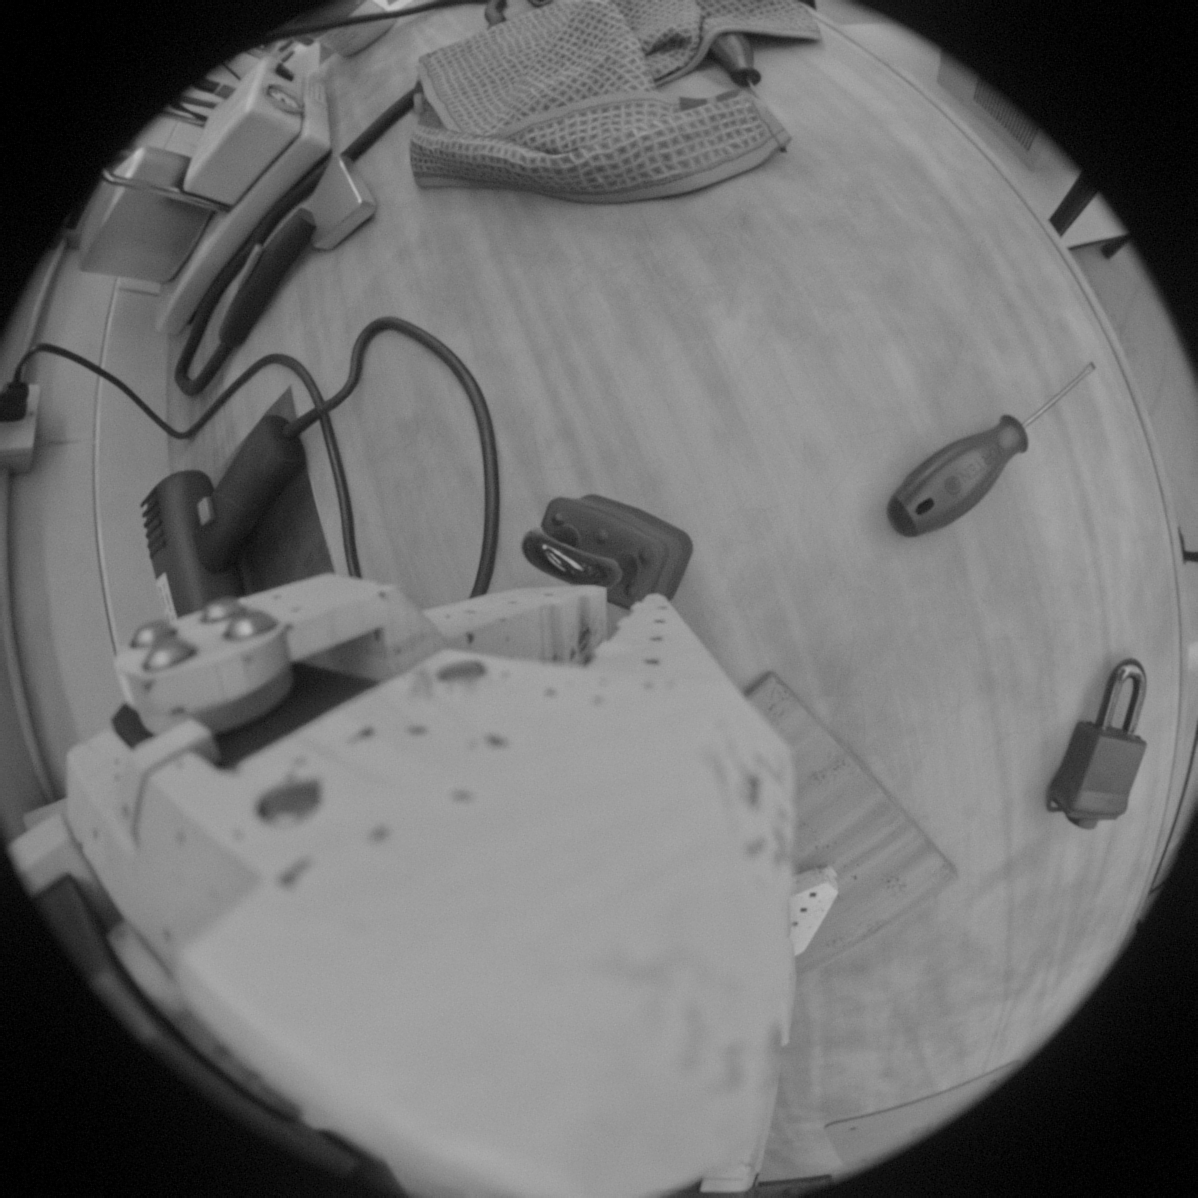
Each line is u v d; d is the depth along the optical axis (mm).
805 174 166
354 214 239
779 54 146
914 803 188
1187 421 482
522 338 230
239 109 162
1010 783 167
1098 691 144
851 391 181
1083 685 148
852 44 122
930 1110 167
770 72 153
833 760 191
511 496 242
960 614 174
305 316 287
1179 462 534
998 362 151
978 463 144
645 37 146
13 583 193
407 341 255
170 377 389
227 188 228
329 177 244
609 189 190
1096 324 118
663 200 194
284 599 53
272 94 178
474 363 241
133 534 344
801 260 177
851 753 196
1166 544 116
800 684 204
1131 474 125
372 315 263
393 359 260
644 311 207
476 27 206
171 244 256
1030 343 141
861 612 191
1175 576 115
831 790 192
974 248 142
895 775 191
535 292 224
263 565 325
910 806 189
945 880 172
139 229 207
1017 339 144
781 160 168
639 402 214
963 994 174
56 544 250
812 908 185
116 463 331
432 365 251
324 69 276
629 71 157
